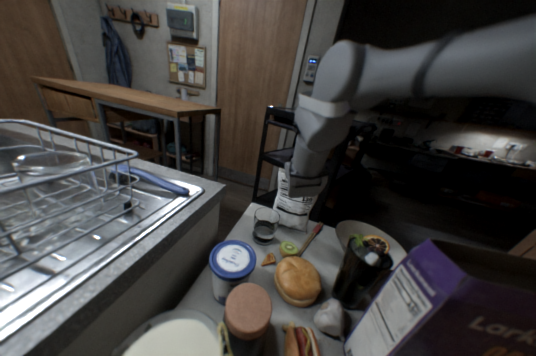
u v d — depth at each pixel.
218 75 2.013
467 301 0.199
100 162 0.527
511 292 0.190
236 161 2.365
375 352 0.285
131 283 0.286
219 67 1.978
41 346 0.198
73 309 0.220
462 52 0.134
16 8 1.648
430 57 0.149
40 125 0.375
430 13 2.519
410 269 0.248
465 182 3.115
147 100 1.187
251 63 1.871
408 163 2.789
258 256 0.534
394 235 2.000
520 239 2.367
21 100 1.770
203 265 0.536
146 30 2.056
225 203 2.027
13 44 1.668
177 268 0.402
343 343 0.380
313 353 0.324
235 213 1.897
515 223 2.742
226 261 0.373
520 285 0.265
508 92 0.127
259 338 0.281
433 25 2.549
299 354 0.315
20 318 0.206
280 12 1.648
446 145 2.993
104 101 1.134
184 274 0.440
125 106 1.104
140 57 2.198
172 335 0.212
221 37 1.862
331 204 2.218
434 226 2.303
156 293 0.355
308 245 0.606
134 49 2.182
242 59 1.881
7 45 1.645
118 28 2.143
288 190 0.432
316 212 1.365
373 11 2.654
